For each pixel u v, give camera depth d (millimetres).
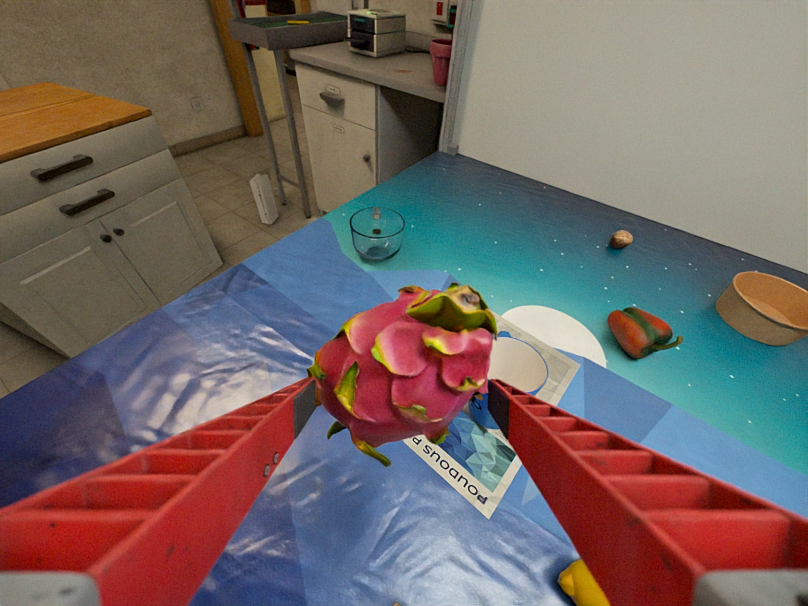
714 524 60
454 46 889
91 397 458
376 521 381
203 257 1714
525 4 776
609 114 804
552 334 589
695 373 552
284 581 340
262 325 561
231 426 107
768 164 698
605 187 901
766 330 588
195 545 69
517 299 644
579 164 905
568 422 109
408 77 1311
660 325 519
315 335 554
